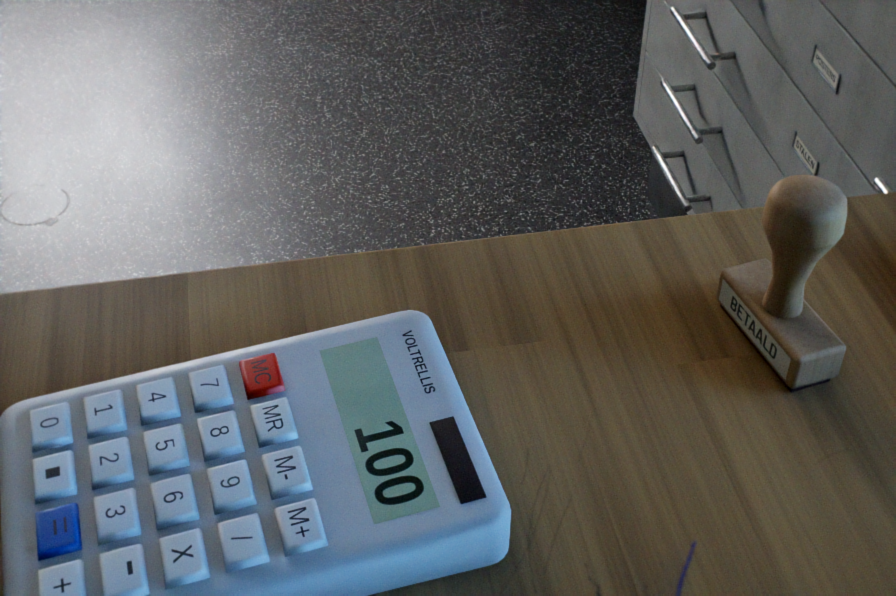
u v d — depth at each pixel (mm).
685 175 1785
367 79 2389
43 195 2094
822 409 411
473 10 2605
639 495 383
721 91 1610
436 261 470
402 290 457
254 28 2540
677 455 395
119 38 2505
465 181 2132
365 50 2474
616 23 2565
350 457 370
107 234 2013
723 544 369
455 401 386
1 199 2084
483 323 443
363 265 467
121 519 354
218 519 355
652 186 2065
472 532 349
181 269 1946
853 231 485
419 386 391
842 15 1261
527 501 381
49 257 1967
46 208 2066
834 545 369
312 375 397
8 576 344
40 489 363
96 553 348
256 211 2063
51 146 2206
